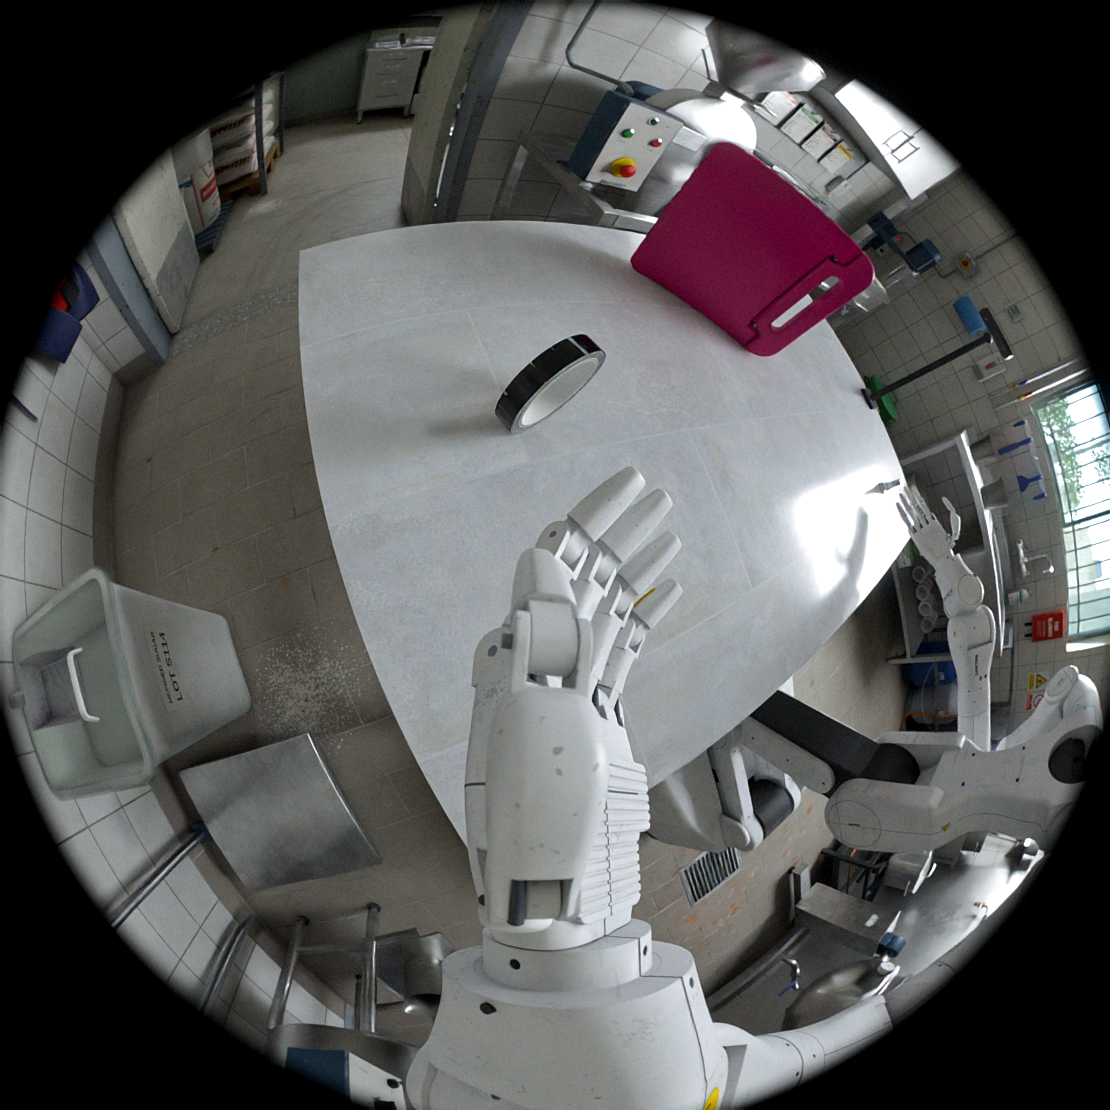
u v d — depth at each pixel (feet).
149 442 2.372
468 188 2.665
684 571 1.283
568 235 1.453
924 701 5.534
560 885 0.179
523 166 2.531
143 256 1.113
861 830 1.302
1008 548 3.656
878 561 1.859
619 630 0.559
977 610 1.275
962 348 1.267
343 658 2.967
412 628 0.973
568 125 1.994
